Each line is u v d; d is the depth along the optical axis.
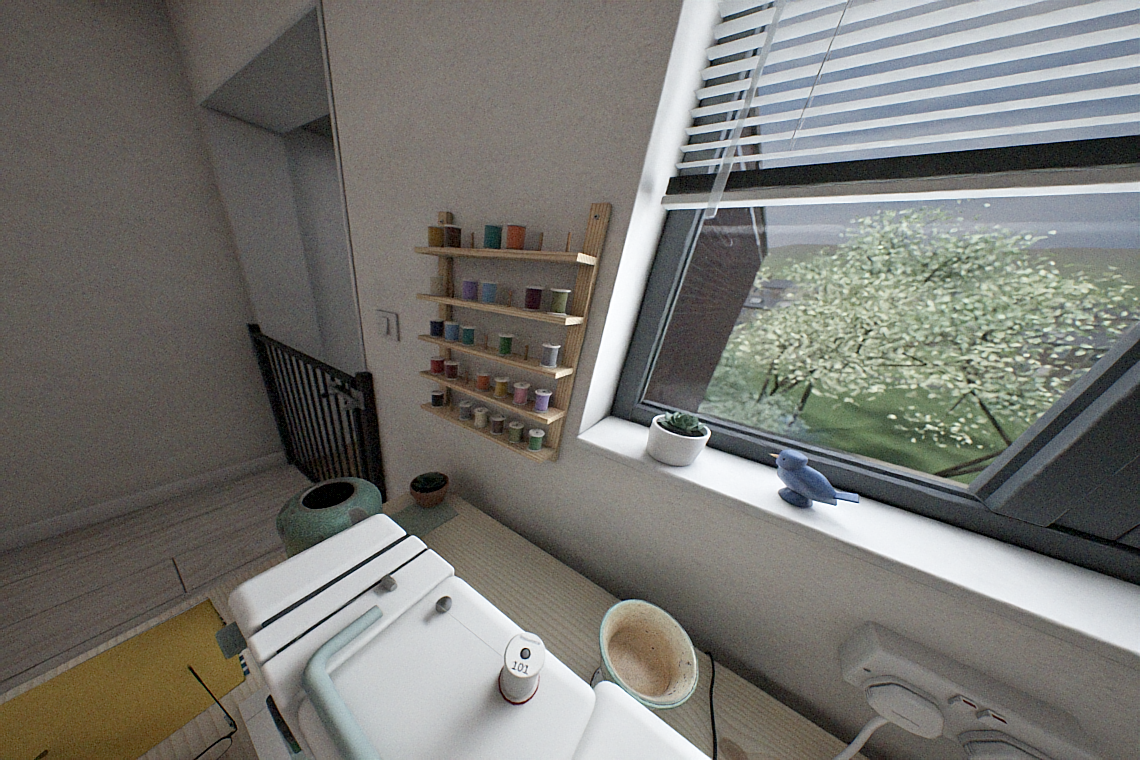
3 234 0.849
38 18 0.782
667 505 0.454
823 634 0.383
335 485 0.481
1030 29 0.230
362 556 0.284
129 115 0.928
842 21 0.274
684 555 0.463
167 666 0.373
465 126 0.458
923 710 0.292
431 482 0.671
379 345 0.794
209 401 1.318
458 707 0.190
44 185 0.868
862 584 0.344
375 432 0.939
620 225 0.376
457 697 0.195
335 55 0.570
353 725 0.173
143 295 1.075
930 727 0.292
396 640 0.221
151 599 0.951
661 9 0.297
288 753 0.274
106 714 0.331
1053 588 0.292
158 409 1.208
